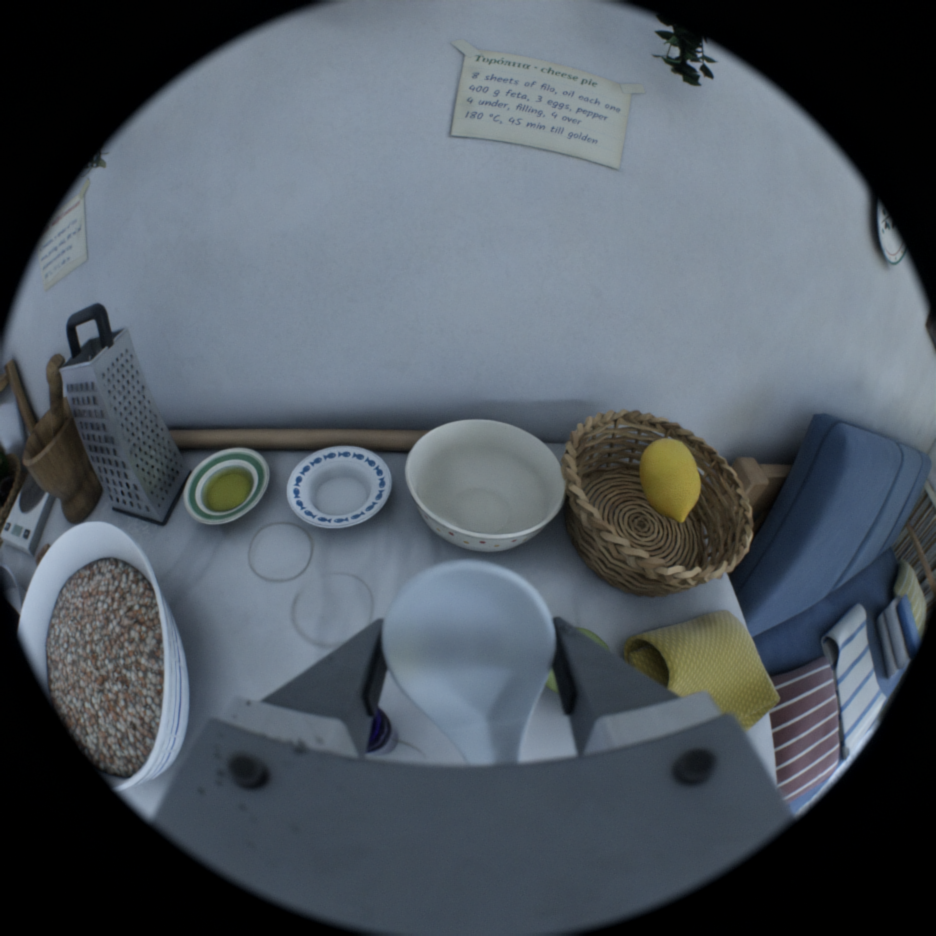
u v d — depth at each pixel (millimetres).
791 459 562
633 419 405
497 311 351
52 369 159
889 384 424
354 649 85
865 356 378
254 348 345
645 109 191
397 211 272
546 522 301
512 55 158
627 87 173
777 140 163
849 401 461
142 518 299
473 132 222
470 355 384
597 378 414
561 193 268
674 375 416
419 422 438
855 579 754
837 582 664
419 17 114
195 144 164
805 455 421
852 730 312
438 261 311
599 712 60
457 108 203
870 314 309
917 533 837
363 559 325
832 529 425
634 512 391
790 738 340
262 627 261
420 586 81
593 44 136
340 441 402
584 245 305
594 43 135
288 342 348
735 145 194
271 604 278
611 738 50
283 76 141
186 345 323
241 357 349
